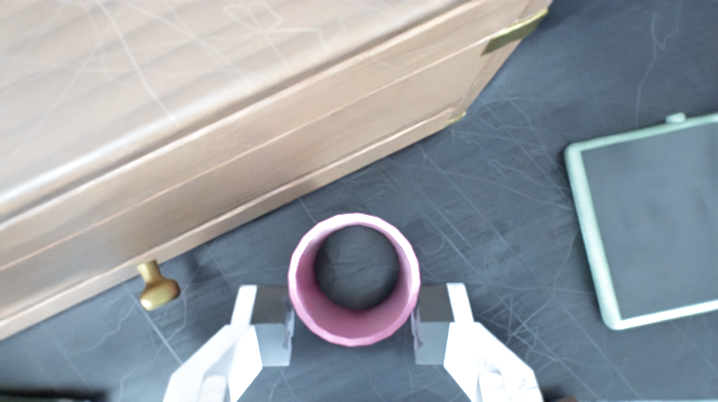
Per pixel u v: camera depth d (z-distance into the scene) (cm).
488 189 21.5
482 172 21.5
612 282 20.2
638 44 21.7
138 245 15.5
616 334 21.0
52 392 21.2
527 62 21.7
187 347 21.3
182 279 21.4
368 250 21.4
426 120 17.6
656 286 20.2
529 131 21.6
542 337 21.1
